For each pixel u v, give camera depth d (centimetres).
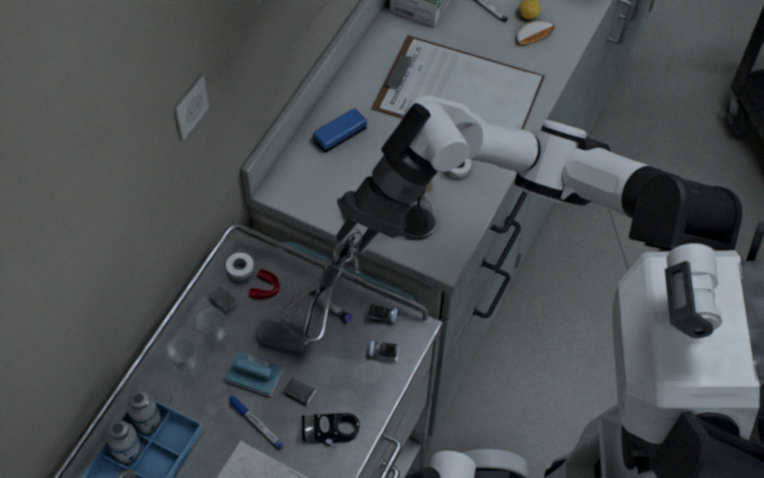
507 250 254.0
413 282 231.5
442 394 277.8
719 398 160.1
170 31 178.9
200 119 201.7
